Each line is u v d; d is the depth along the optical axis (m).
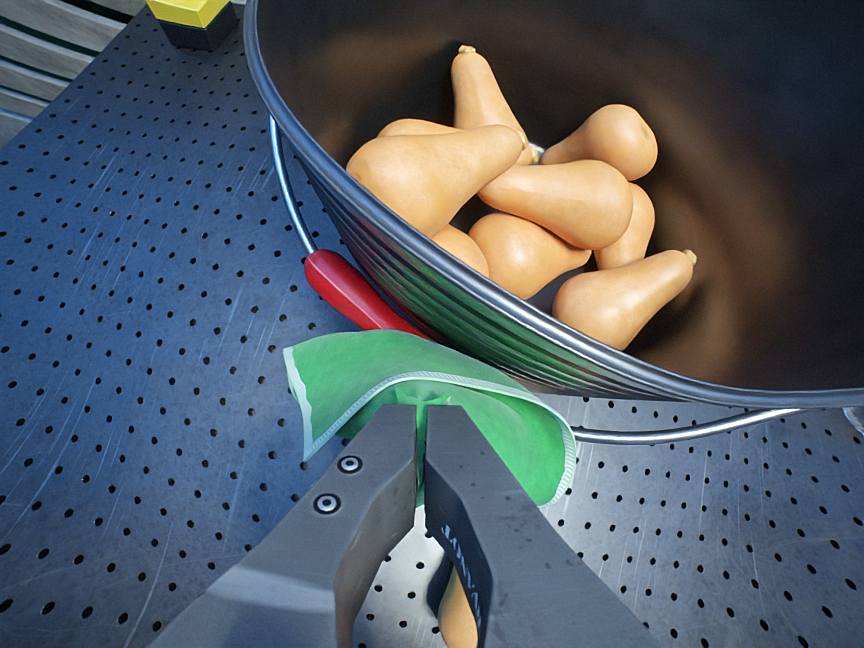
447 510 0.081
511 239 0.264
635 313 0.256
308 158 0.086
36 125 0.350
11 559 0.230
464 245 0.245
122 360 0.282
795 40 0.195
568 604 0.051
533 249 0.266
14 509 0.239
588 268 0.341
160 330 0.294
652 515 0.280
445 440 0.090
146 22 0.418
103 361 0.279
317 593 0.053
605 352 0.079
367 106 0.267
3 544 0.233
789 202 0.194
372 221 0.082
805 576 0.274
